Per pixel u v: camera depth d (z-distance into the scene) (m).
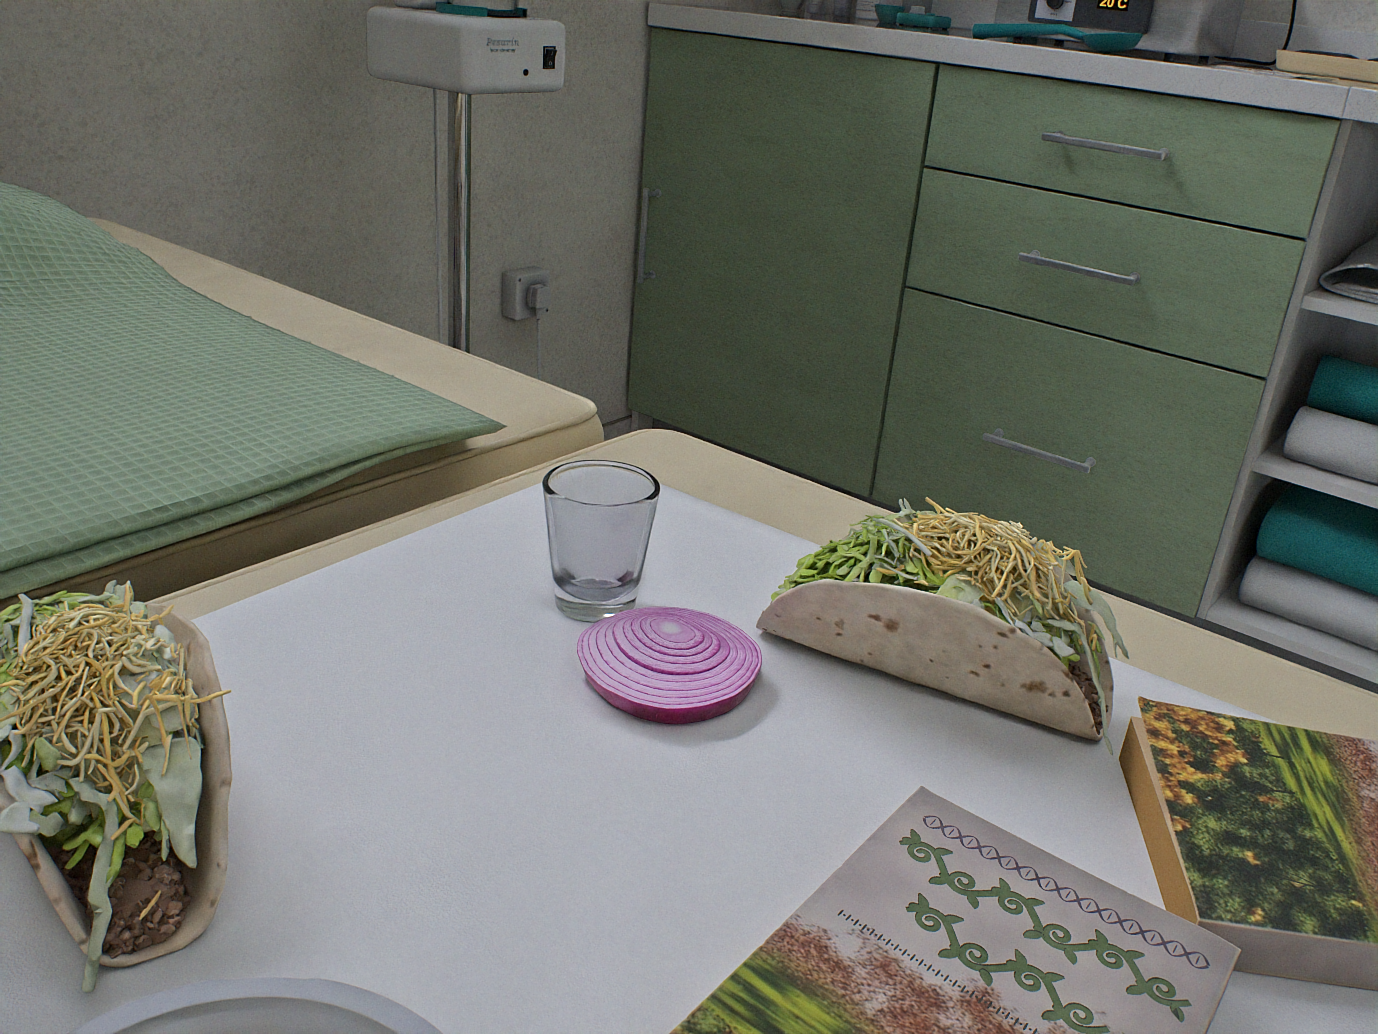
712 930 0.352
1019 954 0.325
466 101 1.540
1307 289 1.618
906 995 0.306
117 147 1.482
